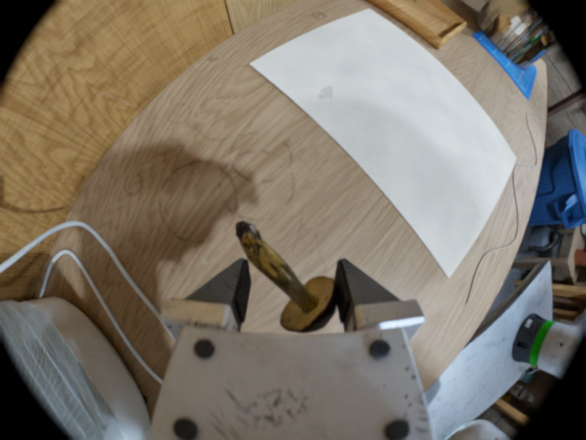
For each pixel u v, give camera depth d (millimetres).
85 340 179
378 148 264
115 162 264
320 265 251
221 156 265
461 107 278
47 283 236
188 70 283
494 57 308
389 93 276
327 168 264
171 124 271
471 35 318
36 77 96
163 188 259
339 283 104
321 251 252
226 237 253
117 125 253
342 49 286
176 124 271
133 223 253
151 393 221
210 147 266
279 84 274
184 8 188
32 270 212
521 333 327
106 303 238
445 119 274
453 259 248
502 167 267
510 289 1090
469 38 315
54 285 236
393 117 271
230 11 246
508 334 344
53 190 203
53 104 136
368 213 258
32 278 216
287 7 305
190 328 60
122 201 257
